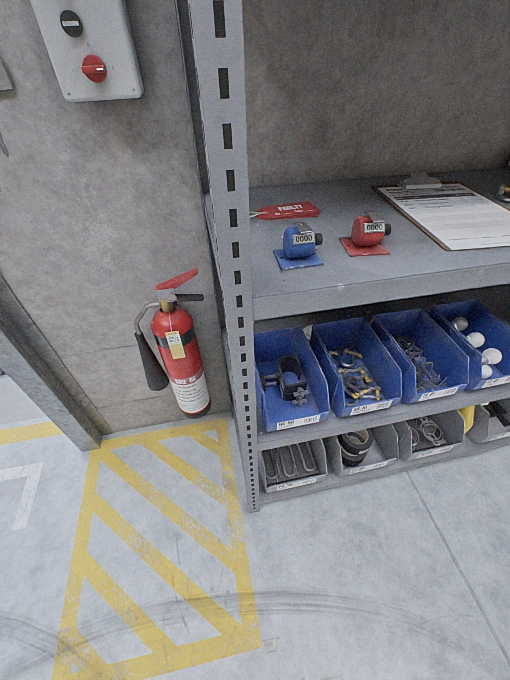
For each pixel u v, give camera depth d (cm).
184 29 51.5
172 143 63.5
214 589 94.0
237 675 80.5
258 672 80.9
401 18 56.4
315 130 67.2
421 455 106.9
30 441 130.5
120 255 78.2
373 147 72.1
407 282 45.2
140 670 81.3
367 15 55.2
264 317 44.3
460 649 82.9
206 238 79.7
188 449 127.1
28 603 91.7
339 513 108.8
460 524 105.2
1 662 82.3
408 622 87.4
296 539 103.3
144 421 131.8
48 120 56.6
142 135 61.4
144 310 80.3
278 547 101.7
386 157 74.4
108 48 46.6
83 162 62.5
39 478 119.2
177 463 122.9
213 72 24.1
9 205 65.0
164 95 57.7
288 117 64.4
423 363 83.5
